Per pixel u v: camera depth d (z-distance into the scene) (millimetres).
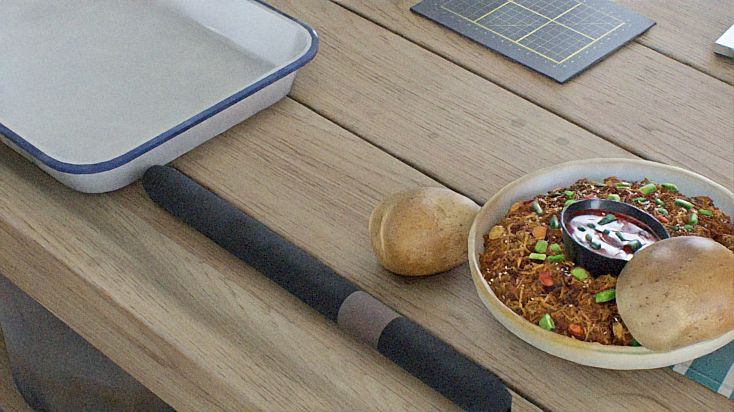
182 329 1123
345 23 1443
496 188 1242
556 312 1041
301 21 1448
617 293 997
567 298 1049
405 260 1121
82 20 1456
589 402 1054
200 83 1368
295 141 1300
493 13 1440
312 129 1312
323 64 1390
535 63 1372
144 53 1408
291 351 1102
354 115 1327
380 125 1314
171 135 1236
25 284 1405
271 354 1100
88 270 1178
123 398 1938
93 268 1179
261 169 1271
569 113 1319
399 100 1342
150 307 1143
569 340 1017
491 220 1134
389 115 1325
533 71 1371
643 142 1284
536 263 1081
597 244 1060
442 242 1122
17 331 1946
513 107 1329
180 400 1277
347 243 1194
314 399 1064
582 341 1015
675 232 1087
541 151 1279
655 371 1076
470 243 1098
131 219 1224
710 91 1339
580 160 1170
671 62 1376
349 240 1196
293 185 1253
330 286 1110
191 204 1193
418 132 1305
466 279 1157
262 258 1146
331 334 1115
